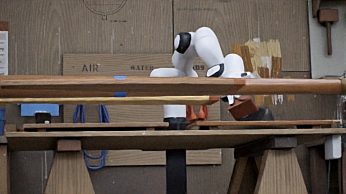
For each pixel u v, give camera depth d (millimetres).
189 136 3688
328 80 2582
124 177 5988
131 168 6001
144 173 6010
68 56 6003
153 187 6008
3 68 5950
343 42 6279
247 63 6186
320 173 6061
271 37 6231
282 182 3753
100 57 6031
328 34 6213
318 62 6237
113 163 5967
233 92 2429
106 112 5905
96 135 3570
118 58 6047
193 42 4458
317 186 6049
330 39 6211
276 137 3700
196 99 2643
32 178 5904
